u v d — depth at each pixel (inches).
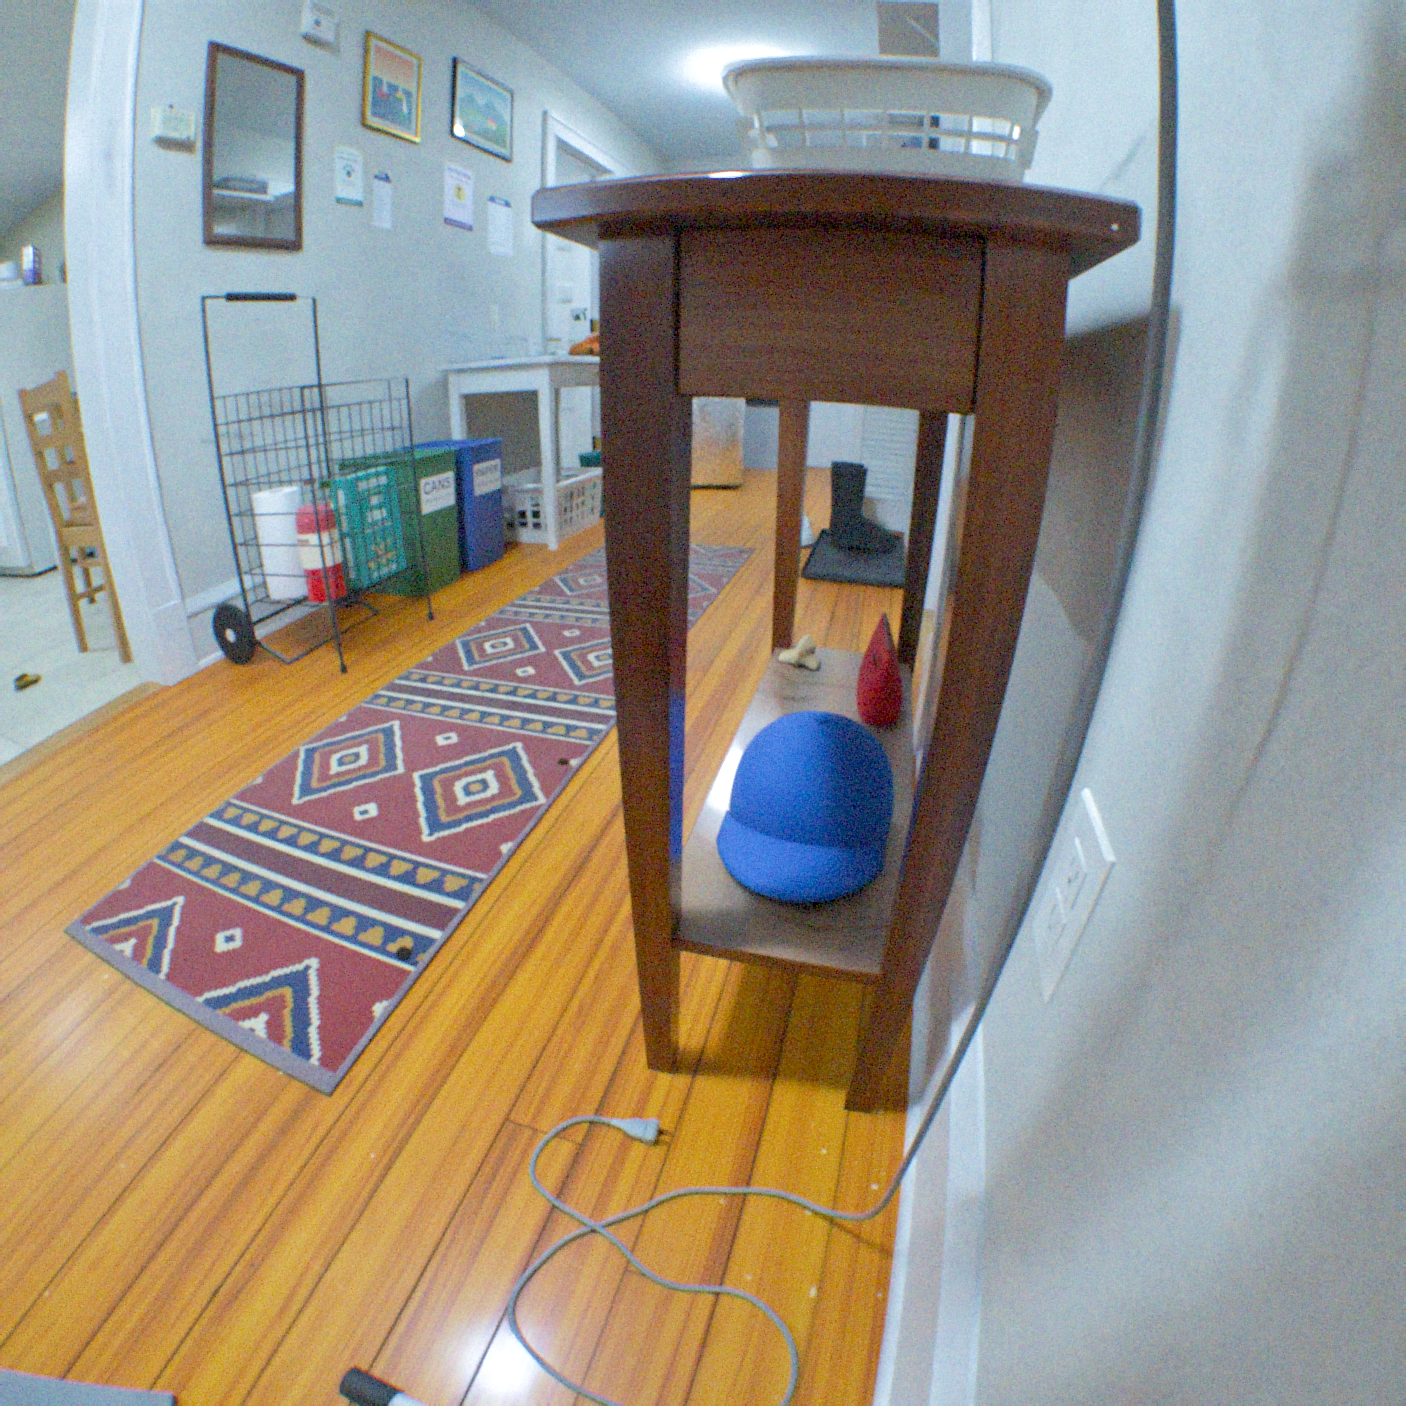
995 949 20.49
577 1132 23.98
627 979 31.51
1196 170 8.40
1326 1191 4.01
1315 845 5.94
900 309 12.74
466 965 31.73
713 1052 27.78
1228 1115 6.21
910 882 18.86
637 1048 27.89
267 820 40.89
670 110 128.62
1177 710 10.35
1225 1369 4.03
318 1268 17.31
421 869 37.73
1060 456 19.52
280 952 30.85
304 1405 12.69
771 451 190.13
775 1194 21.51
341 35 55.56
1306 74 4.53
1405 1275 2.57
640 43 93.73
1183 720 10.06
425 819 42.09
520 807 43.69
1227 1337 4.30
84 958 28.10
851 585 89.42
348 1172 21.09
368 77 62.18
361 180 69.31
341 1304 16.29
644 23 85.87
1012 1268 11.10
